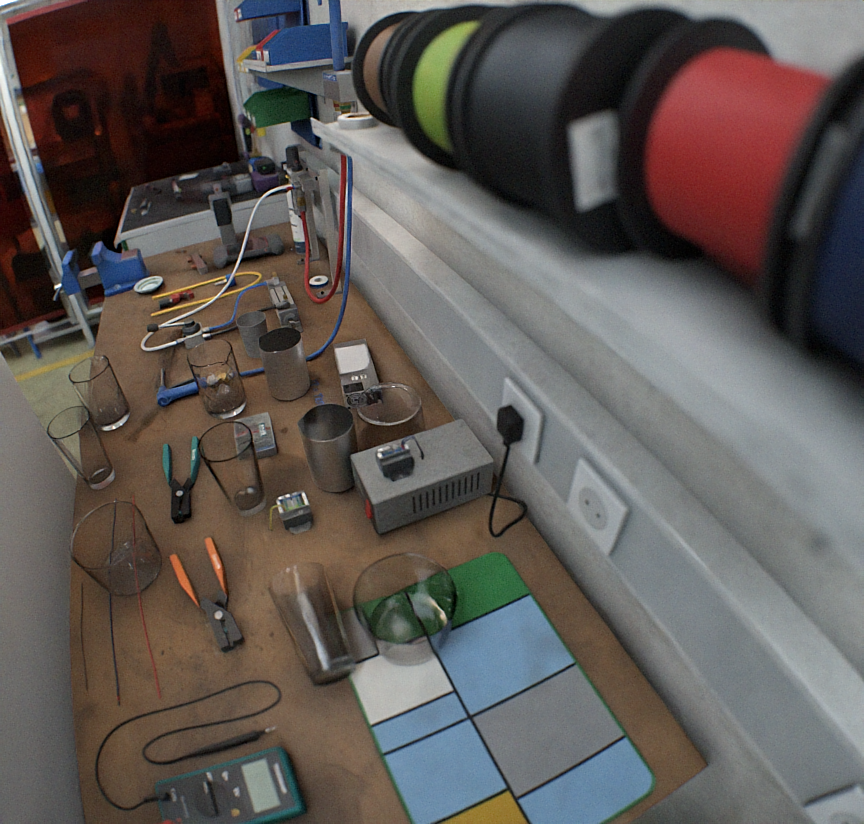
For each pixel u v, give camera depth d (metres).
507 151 0.298
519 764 0.530
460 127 0.320
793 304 0.191
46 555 0.739
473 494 0.836
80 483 0.877
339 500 0.855
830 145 0.163
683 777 0.498
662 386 0.229
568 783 0.508
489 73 0.290
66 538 0.841
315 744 0.553
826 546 0.181
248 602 0.706
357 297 1.383
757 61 0.205
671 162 0.240
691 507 0.468
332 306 1.350
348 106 0.882
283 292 1.308
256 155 2.016
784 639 0.354
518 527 0.807
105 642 0.639
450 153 0.451
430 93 0.376
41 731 0.517
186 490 0.861
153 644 0.644
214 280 1.497
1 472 0.667
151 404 1.056
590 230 0.293
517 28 0.283
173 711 0.572
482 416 0.928
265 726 0.568
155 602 0.697
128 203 1.956
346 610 0.697
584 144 0.254
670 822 0.651
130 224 1.714
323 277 1.453
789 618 0.368
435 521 0.820
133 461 0.924
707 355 0.233
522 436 0.664
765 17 0.255
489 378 0.728
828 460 0.177
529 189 0.311
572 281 0.270
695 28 0.213
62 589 0.755
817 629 0.356
